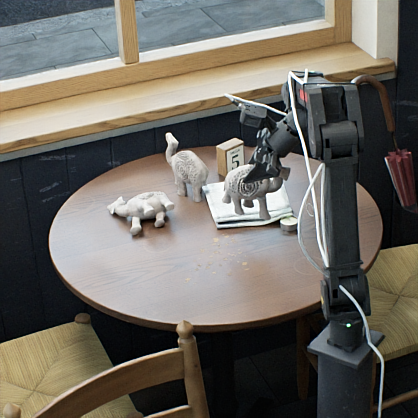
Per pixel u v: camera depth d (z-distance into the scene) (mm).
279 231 2235
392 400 2449
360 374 1867
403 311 2474
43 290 2702
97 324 2815
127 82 2676
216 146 2429
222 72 2719
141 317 1998
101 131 2522
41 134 2469
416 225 2800
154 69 2686
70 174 2572
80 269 2148
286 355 3058
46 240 2635
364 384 1887
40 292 2705
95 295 2067
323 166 1755
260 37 2770
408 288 2567
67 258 2185
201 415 1803
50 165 2540
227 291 2058
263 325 1984
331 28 2818
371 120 2827
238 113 2665
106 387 1701
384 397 2871
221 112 2659
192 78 2695
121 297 2057
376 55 2748
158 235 2245
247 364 3031
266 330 3036
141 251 2195
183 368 1769
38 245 2633
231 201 2318
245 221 2267
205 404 1803
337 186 1778
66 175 2569
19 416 1582
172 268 2136
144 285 2089
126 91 2648
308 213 2285
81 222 2306
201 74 2715
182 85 2661
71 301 2750
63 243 2236
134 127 2590
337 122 1772
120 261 2167
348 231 1798
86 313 2524
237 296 2042
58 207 2603
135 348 2901
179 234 2245
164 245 2211
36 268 2667
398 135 2884
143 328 2878
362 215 2273
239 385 2953
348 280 1820
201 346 2975
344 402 1895
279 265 2126
